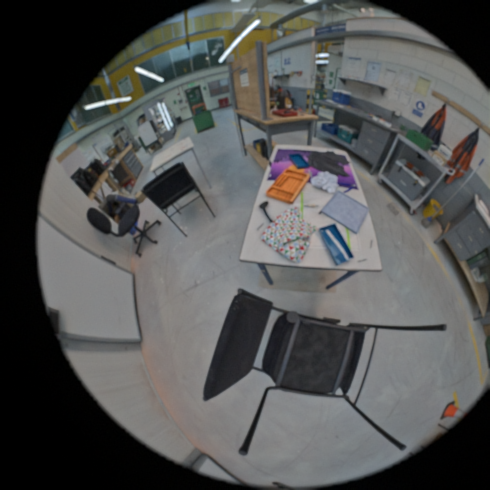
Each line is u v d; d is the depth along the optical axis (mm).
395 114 1339
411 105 998
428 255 1292
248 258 533
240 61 663
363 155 1919
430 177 1418
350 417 518
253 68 628
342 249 544
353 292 1144
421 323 908
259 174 1942
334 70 3211
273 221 617
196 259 1292
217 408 567
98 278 540
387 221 1541
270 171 795
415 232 1466
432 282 1114
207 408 546
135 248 1331
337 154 936
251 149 1975
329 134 2389
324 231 584
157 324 913
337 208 648
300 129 1210
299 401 667
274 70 2578
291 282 1197
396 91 1020
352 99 1795
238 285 1181
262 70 570
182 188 1040
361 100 1663
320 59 5062
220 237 1421
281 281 1201
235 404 621
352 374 464
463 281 1040
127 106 2315
